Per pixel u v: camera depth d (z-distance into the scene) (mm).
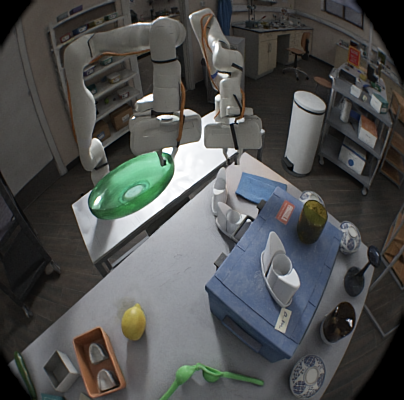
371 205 1781
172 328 600
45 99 1881
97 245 939
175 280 696
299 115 1773
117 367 494
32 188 2190
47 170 2286
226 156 721
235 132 683
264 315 446
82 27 1538
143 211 1038
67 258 1754
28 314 1305
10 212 1221
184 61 3236
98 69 1944
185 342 572
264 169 966
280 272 492
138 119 505
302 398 367
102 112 2230
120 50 472
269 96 3239
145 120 505
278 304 456
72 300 1507
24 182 2063
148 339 581
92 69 1883
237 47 2410
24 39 1291
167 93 484
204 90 3455
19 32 1182
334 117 1909
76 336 520
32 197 2233
